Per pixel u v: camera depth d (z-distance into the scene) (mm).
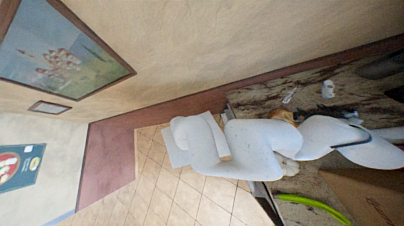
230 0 256
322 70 553
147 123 1653
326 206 424
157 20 283
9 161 728
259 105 636
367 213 347
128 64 419
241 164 243
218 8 269
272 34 354
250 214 1065
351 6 293
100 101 737
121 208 1772
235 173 240
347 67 515
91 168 1183
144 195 1649
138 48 360
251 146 237
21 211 716
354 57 511
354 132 257
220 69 511
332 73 533
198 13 276
